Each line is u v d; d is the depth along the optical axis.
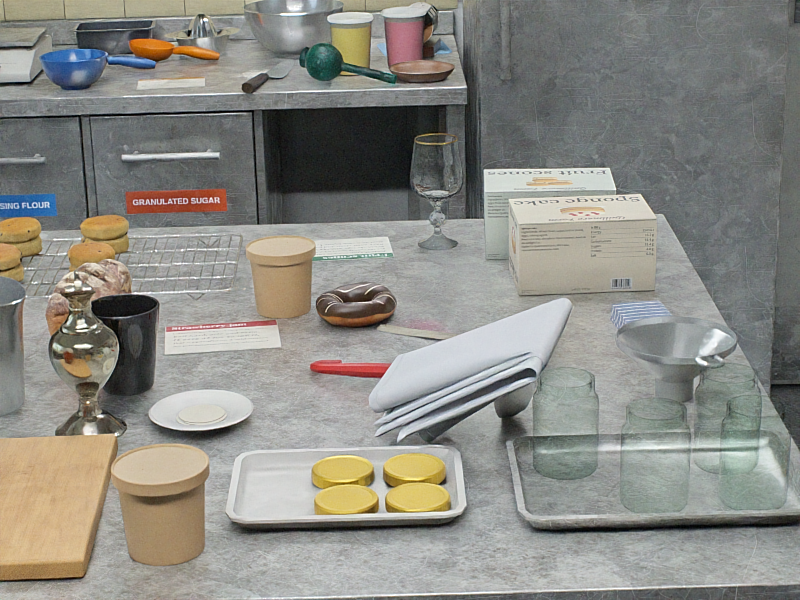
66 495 1.737
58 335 1.895
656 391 2.001
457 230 2.665
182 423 1.945
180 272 2.497
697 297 2.337
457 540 1.670
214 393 2.008
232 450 1.888
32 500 1.727
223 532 1.699
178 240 2.586
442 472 1.786
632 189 3.708
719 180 3.705
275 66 3.897
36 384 2.089
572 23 3.588
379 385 1.917
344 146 4.385
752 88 3.639
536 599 1.575
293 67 3.925
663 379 1.976
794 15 4.086
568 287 2.360
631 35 3.598
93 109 3.683
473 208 3.967
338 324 2.243
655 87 3.636
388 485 1.790
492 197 2.488
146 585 1.598
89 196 3.767
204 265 2.526
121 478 1.608
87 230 2.500
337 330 2.246
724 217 3.732
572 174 2.564
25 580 1.613
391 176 4.413
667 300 2.328
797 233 4.265
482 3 3.572
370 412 1.981
